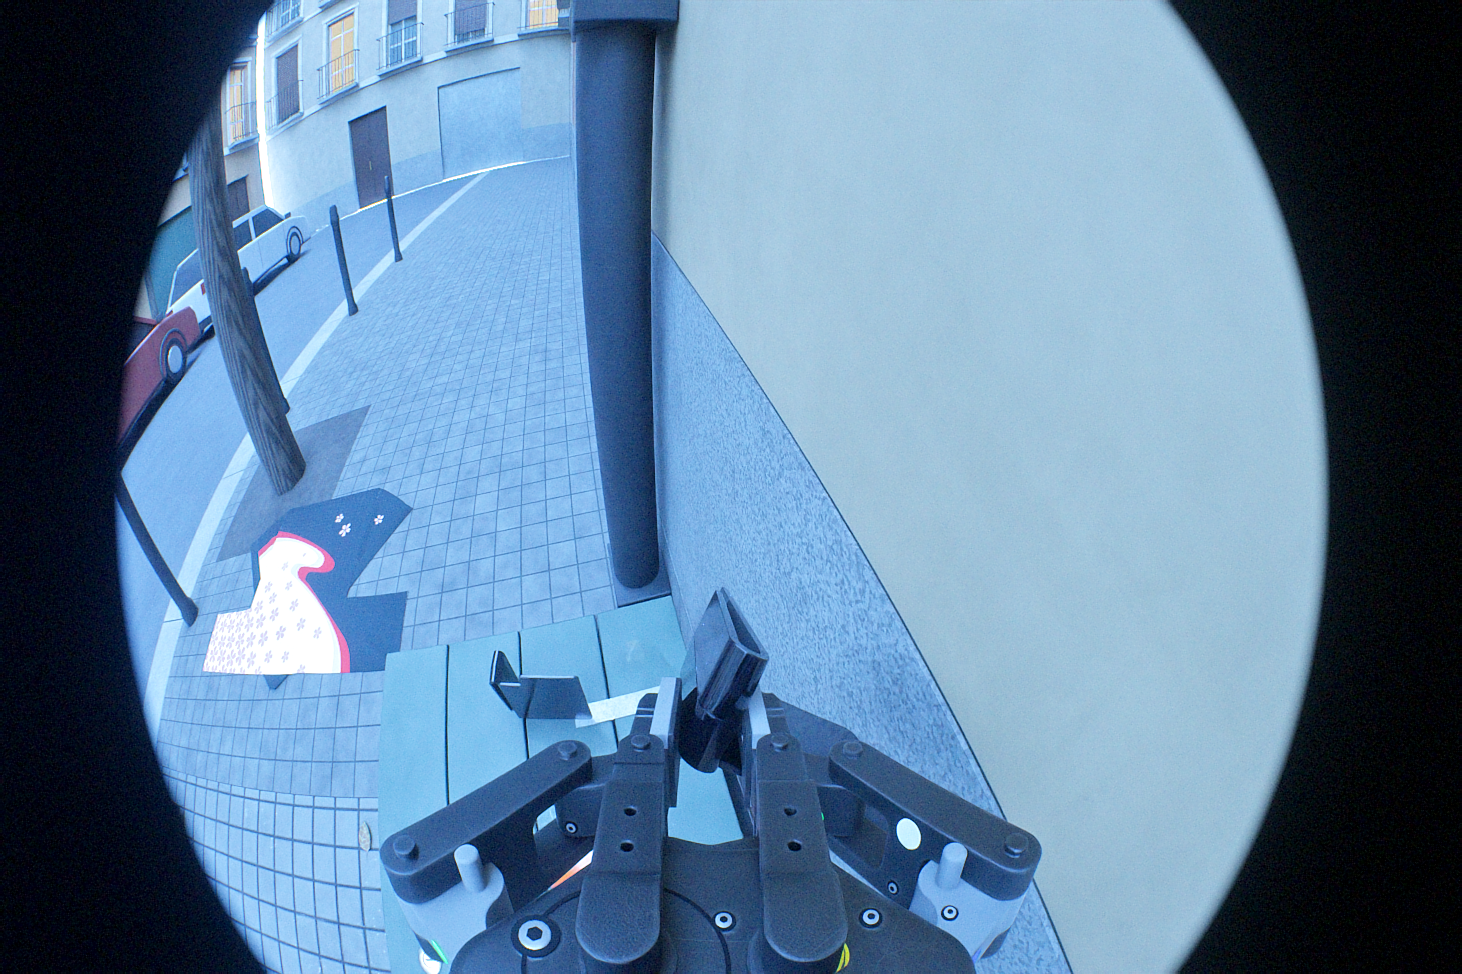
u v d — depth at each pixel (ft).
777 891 0.168
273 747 2.367
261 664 2.850
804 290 0.744
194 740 1.774
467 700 1.531
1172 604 0.213
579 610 4.174
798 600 0.957
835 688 0.832
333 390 6.657
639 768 0.302
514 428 6.024
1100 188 0.220
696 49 1.008
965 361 0.431
